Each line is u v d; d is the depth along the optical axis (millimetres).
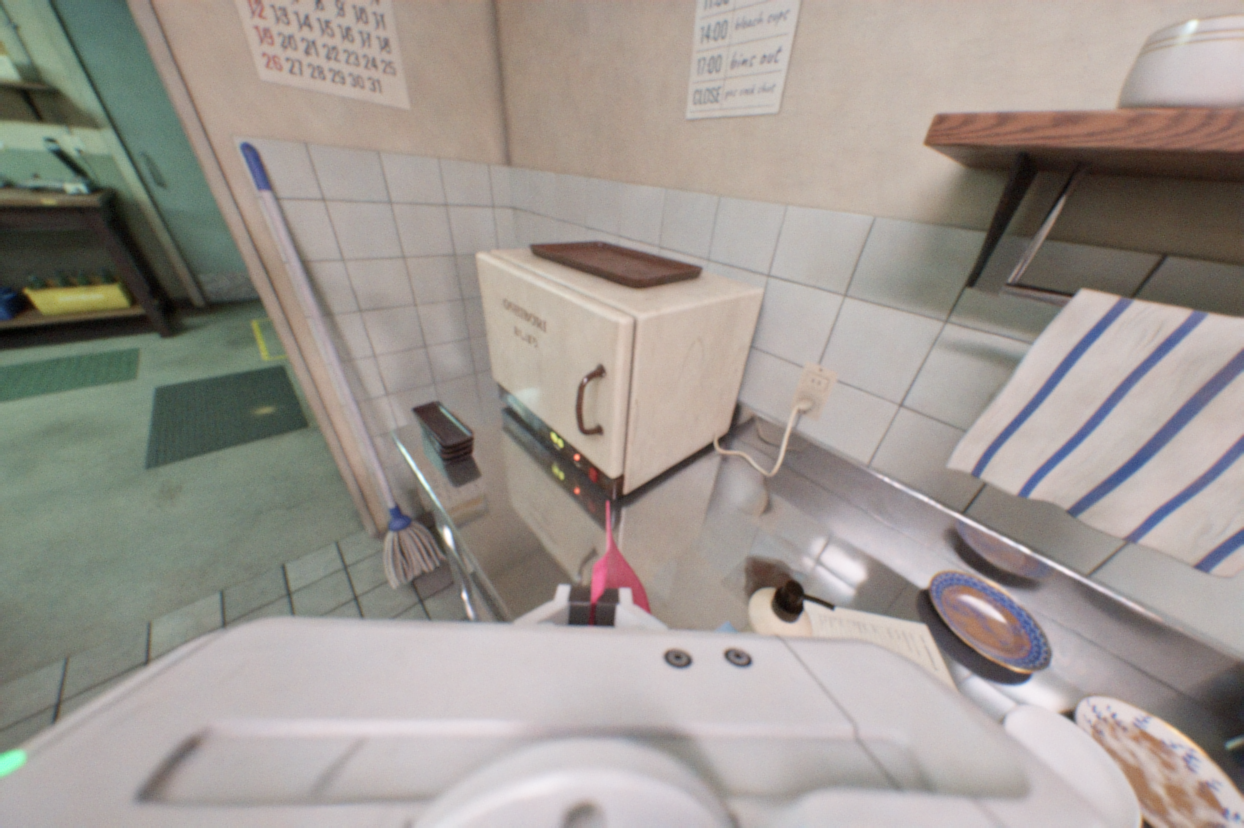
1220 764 435
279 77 869
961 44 477
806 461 785
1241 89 278
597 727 81
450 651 98
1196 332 340
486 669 93
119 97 2597
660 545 614
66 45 2371
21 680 1033
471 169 1204
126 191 2756
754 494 739
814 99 603
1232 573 366
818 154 622
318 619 107
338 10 886
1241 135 247
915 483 670
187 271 3104
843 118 584
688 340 604
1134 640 515
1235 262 391
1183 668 490
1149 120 269
